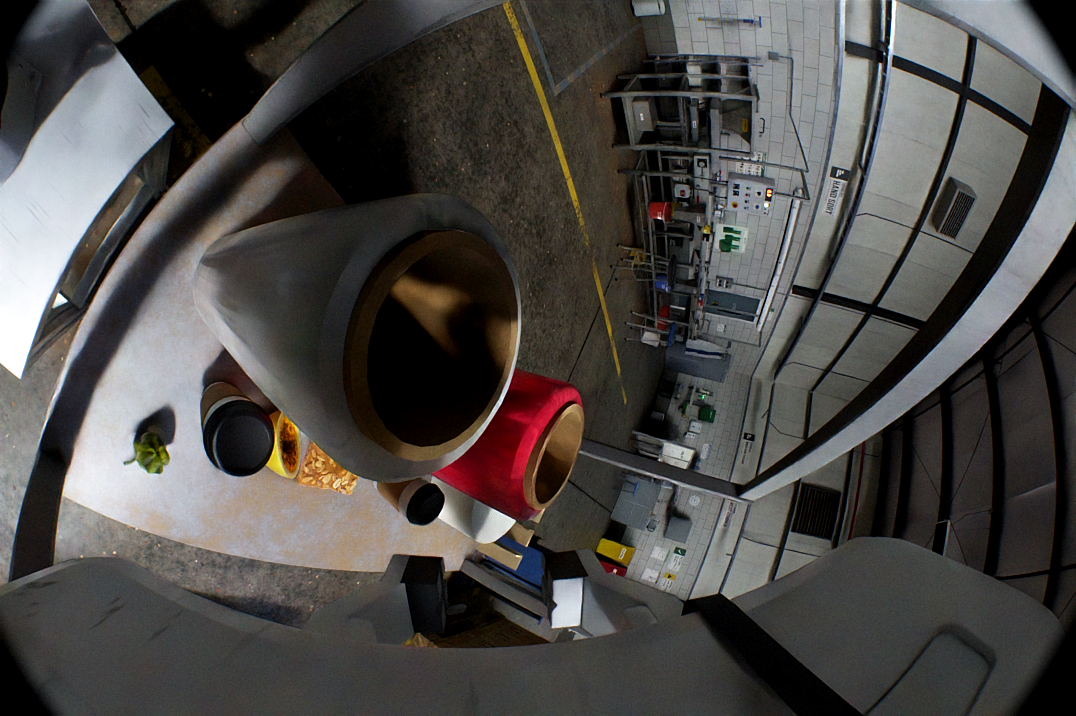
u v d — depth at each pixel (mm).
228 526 260
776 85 2814
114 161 152
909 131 1998
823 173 3417
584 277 2858
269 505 312
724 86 3233
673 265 3132
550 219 2160
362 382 80
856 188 3237
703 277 3754
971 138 1247
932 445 4086
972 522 2077
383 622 59
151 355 182
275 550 317
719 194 4755
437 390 144
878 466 5950
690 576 6679
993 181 1289
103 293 129
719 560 6633
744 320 7029
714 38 2707
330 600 1150
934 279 3204
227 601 702
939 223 2405
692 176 2707
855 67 1913
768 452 7529
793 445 7336
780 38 2239
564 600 74
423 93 1076
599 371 3813
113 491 138
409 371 156
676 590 6606
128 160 170
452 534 674
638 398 6606
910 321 4081
